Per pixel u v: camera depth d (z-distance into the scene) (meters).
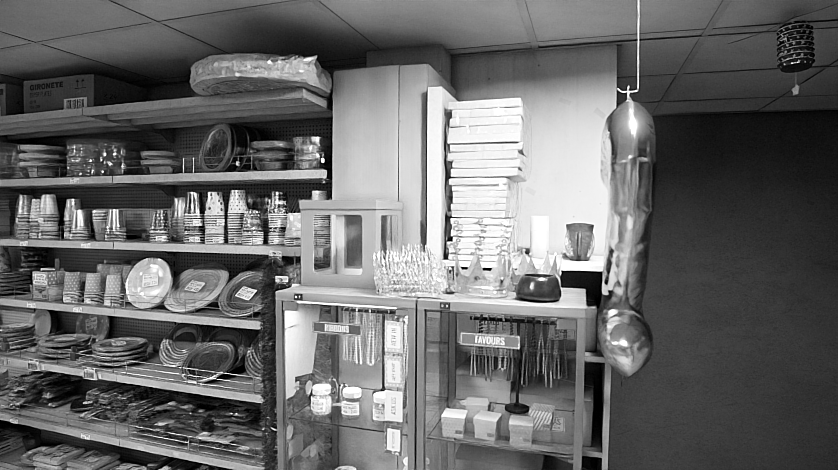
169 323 2.538
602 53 1.956
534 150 2.046
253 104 1.904
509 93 2.067
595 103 1.970
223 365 2.153
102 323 2.640
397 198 1.790
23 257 2.661
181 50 2.048
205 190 2.442
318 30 1.835
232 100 1.803
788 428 3.117
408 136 1.773
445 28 1.813
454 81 2.133
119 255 2.619
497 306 1.296
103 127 2.443
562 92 2.006
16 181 2.347
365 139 1.818
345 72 1.833
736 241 3.176
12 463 2.596
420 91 1.754
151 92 2.608
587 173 1.989
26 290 2.581
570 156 2.005
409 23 1.768
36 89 2.226
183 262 2.496
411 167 1.773
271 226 2.011
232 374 2.034
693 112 3.195
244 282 2.185
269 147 1.978
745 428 3.192
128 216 2.592
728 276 3.196
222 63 1.586
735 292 3.187
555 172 2.025
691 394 3.283
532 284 1.316
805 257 3.062
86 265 2.693
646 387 3.364
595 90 1.969
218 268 2.280
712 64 2.182
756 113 3.116
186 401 2.372
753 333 3.163
